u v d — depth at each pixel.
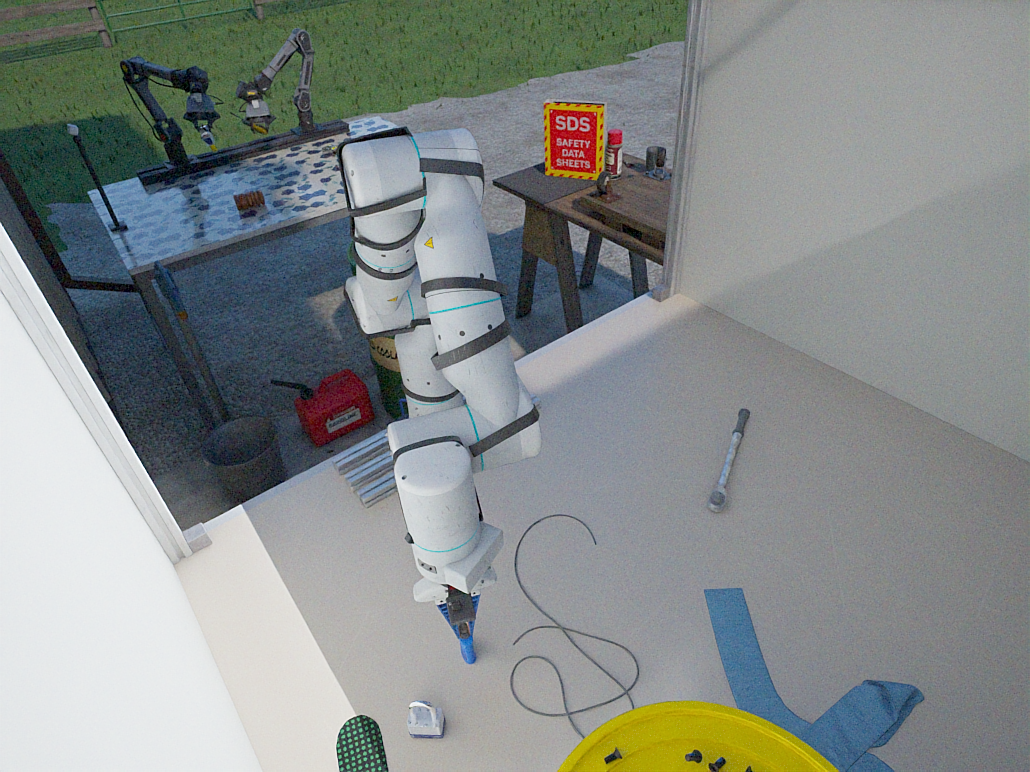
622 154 3.054
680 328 1.825
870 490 1.335
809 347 1.679
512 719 1.028
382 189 0.861
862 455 1.411
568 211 2.609
